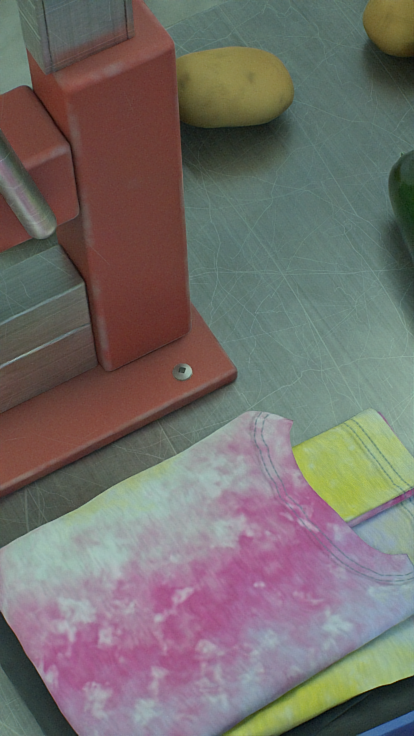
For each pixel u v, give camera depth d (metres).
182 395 1.028
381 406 1.034
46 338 0.987
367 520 0.986
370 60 1.174
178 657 0.921
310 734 0.917
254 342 1.060
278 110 1.121
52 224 0.836
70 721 0.917
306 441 1.013
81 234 0.923
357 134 1.141
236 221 1.107
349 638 0.922
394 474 0.995
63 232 0.962
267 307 1.073
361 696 0.929
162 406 1.025
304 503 0.982
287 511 0.975
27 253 1.099
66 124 0.844
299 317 1.068
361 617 0.930
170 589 0.941
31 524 1.000
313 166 1.128
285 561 0.954
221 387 1.044
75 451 1.012
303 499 0.984
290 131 1.144
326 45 1.181
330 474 0.997
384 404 1.035
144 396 1.028
